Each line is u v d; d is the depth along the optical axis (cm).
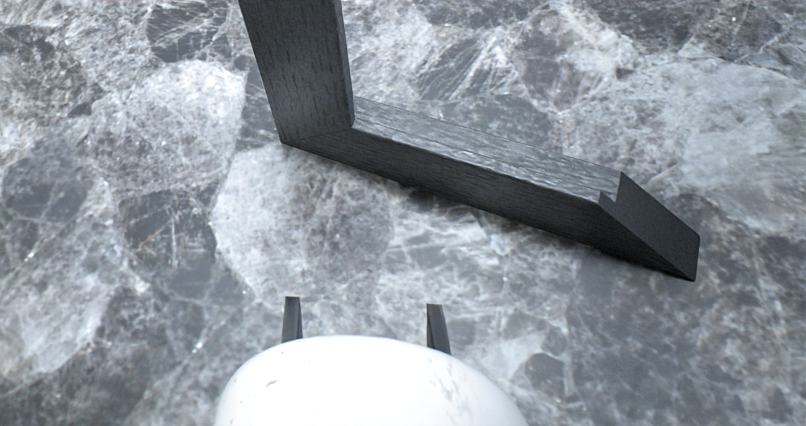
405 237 31.1
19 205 37.1
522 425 15.4
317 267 31.2
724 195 28.9
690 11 34.3
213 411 28.7
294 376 16.0
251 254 32.4
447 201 31.6
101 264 33.9
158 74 40.2
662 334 26.5
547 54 34.8
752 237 27.7
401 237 31.1
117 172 36.9
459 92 34.8
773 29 32.7
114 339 31.5
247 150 35.8
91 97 40.4
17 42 44.7
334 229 32.1
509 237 30.0
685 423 24.7
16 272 34.8
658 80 32.6
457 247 30.3
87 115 39.7
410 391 15.1
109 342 31.5
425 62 36.3
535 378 26.6
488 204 30.2
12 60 43.8
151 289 32.5
